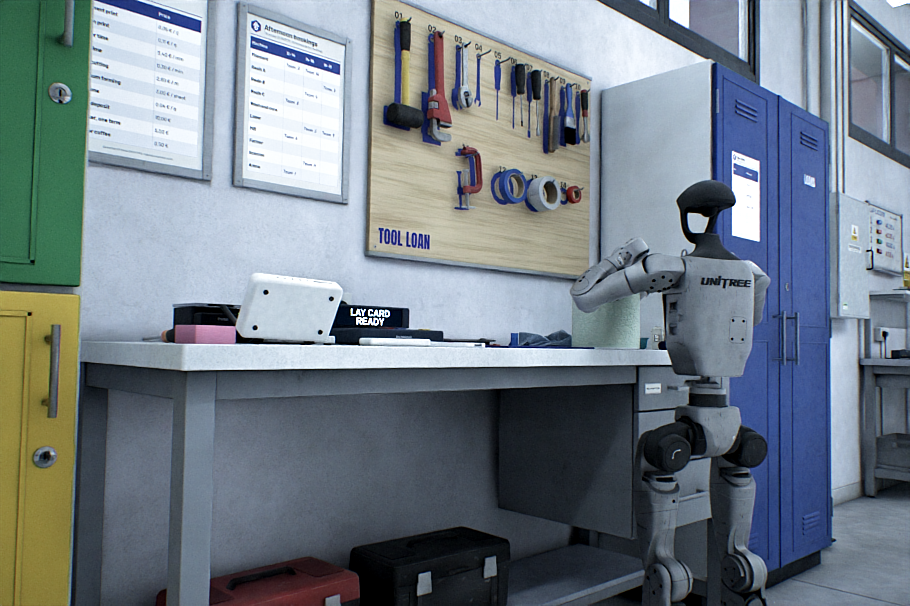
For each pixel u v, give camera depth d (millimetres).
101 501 1548
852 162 4718
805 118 3053
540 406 2259
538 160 2616
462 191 2361
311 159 2000
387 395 2162
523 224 2555
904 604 2685
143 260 1697
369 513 2109
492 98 2465
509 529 2499
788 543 2852
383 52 2159
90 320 1617
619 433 2049
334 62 2057
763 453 1850
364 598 1877
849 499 4533
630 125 2791
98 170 1635
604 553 2566
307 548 1970
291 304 1430
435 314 2296
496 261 2460
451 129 2335
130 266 1677
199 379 1179
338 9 2077
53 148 1135
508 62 2522
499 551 2012
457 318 2359
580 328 2084
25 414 1099
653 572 1768
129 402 1669
